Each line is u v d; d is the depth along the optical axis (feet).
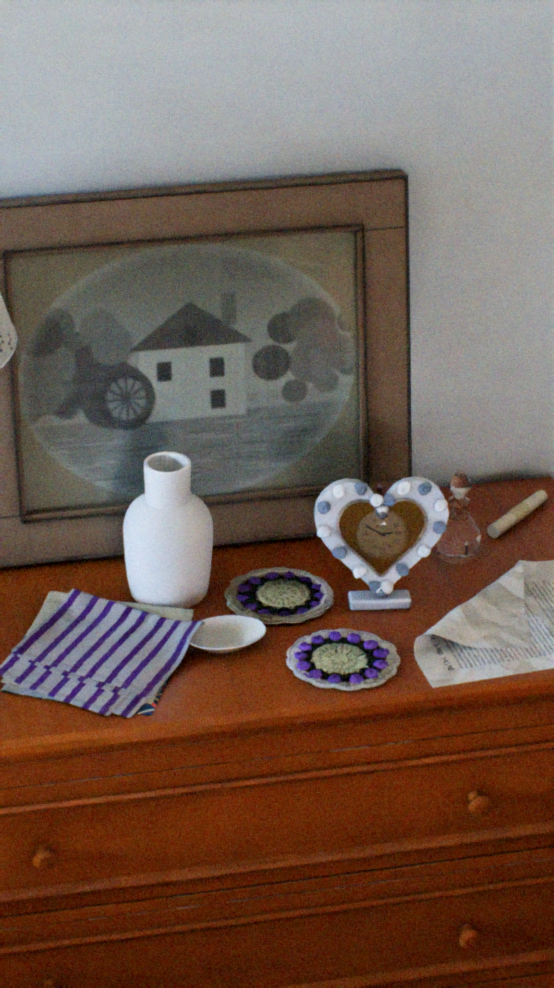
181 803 8.562
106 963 8.850
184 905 8.789
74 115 8.698
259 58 8.743
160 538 8.751
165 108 8.760
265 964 9.017
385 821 8.803
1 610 8.919
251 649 8.707
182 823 8.607
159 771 8.475
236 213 8.912
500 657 8.672
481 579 9.147
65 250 8.818
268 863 8.763
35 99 8.636
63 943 8.734
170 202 8.845
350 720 8.452
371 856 8.843
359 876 8.900
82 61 8.604
